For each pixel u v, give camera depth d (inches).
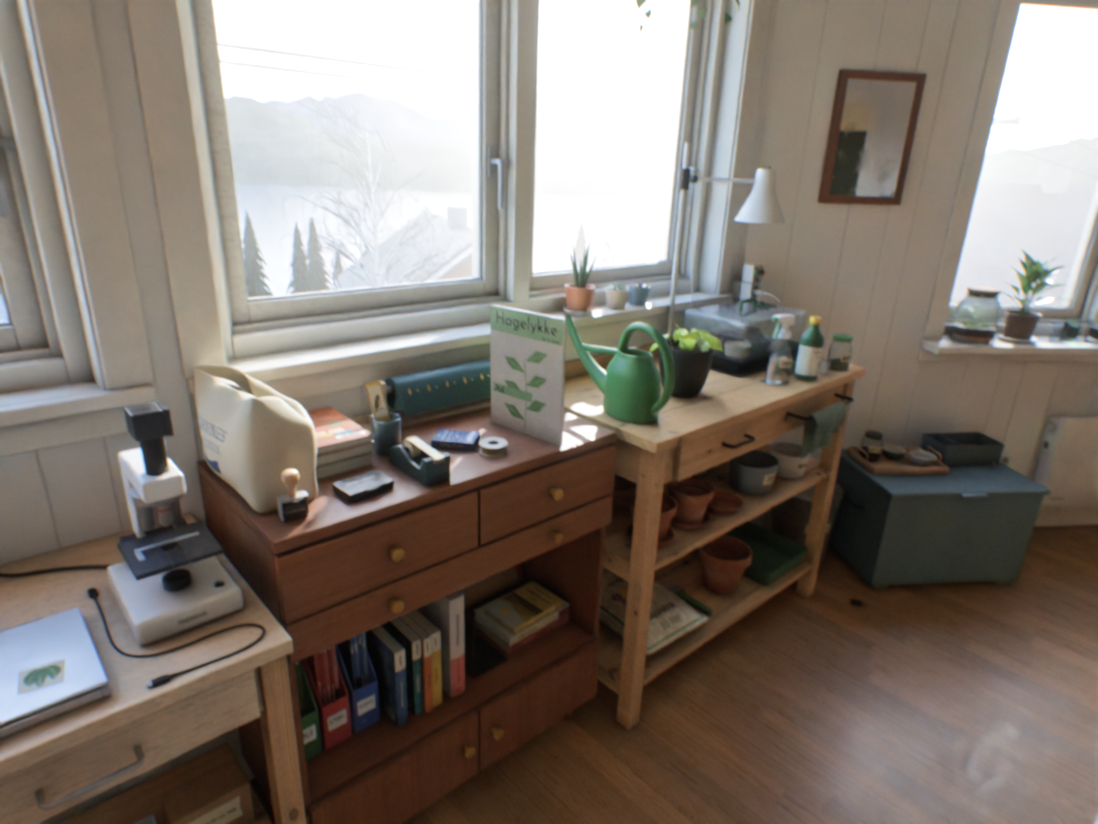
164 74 44.82
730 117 86.77
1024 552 99.32
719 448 68.52
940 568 98.56
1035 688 80.58
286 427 45.15
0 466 45.27
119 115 44.25
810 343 77.82
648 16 61.48
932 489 94.36
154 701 35.94
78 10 41.07
